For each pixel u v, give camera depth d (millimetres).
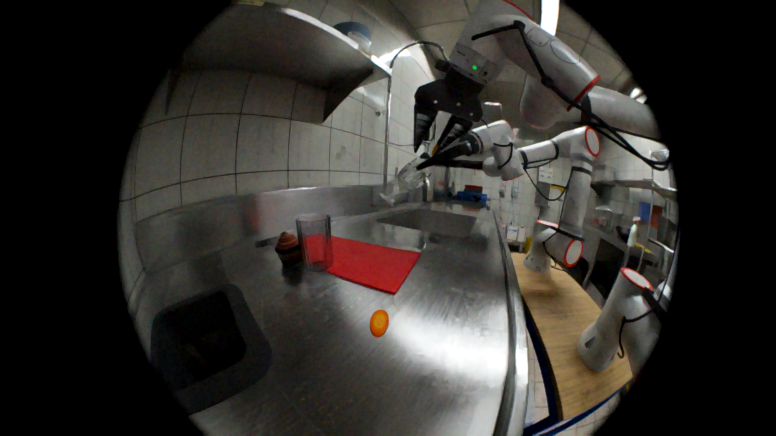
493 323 182
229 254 303
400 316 204
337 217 744
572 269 1482
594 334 145
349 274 292
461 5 424
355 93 669
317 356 131
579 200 356
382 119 903
